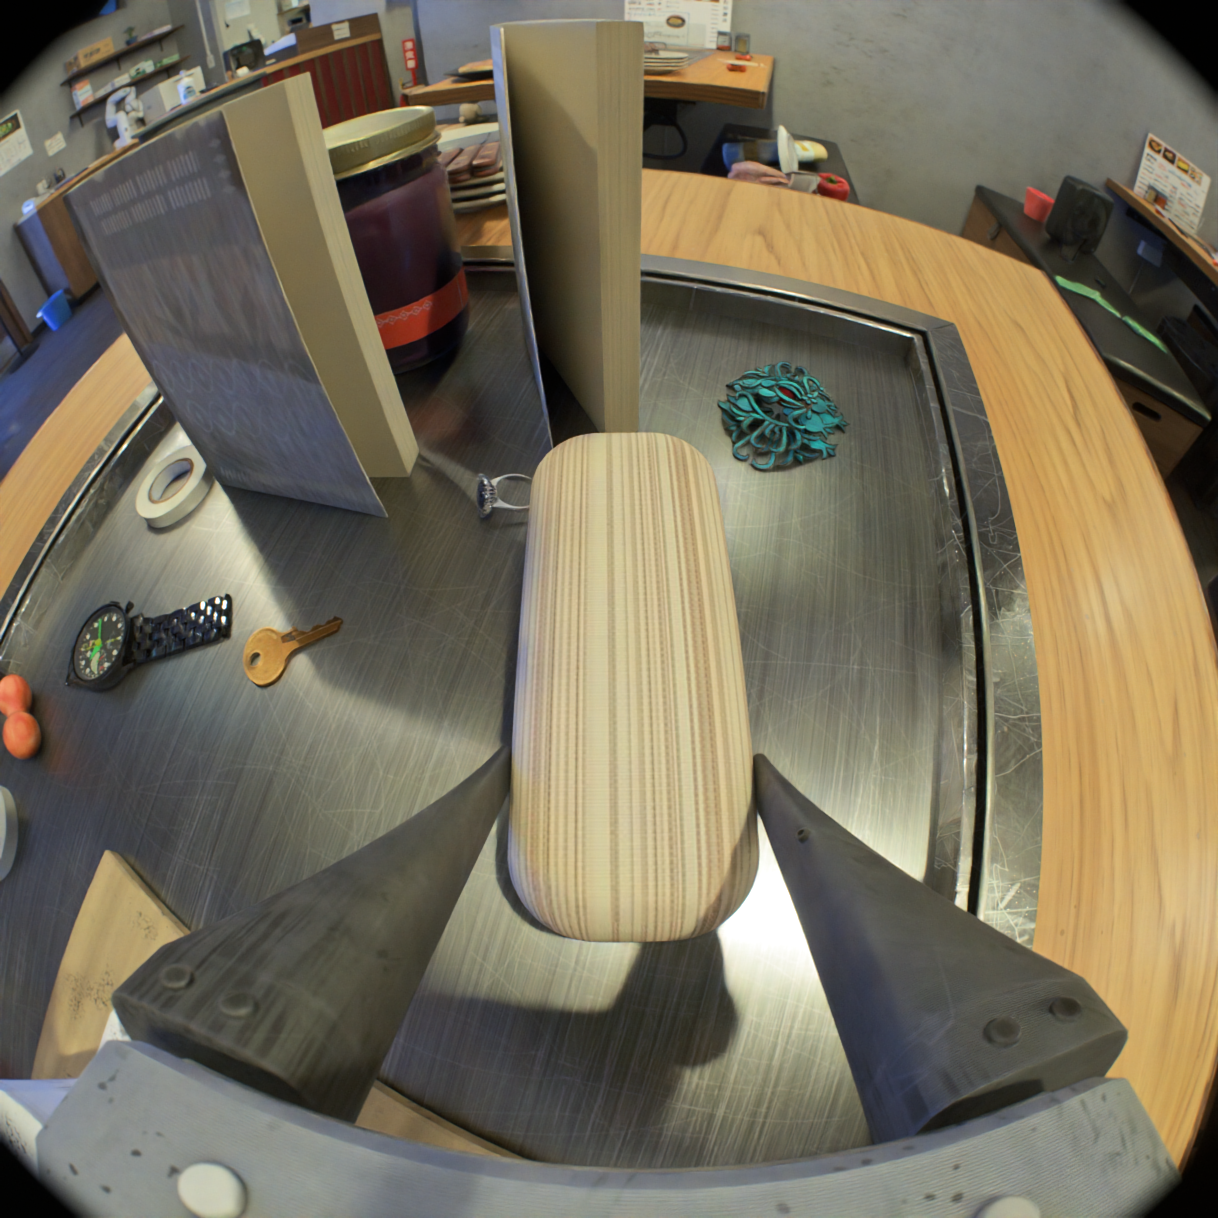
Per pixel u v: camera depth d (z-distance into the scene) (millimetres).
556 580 157
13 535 212
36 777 158
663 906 117
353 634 193
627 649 146
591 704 139
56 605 203
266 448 197
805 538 210
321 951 58
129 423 244
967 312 283
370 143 158
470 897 150
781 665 185
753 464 228
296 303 153
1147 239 1193
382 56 2180
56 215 1601
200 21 1617
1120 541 195
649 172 388
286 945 57
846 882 79
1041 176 1255
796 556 206
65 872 140
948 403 228
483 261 295
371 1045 55
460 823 104
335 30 1719
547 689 142
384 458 219
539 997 136
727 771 132
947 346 255
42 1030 97
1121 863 129
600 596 154
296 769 168
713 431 239
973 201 1402
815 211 352
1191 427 790
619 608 152
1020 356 263
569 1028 132
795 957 140
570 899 118
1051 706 159
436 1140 106
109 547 219
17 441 1457
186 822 157
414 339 244
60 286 1978
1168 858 126
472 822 109
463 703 180
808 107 1411
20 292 1802
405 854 86
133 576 209
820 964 76
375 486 227
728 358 266
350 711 179
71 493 219
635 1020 133
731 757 134
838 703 178
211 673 185
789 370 259
